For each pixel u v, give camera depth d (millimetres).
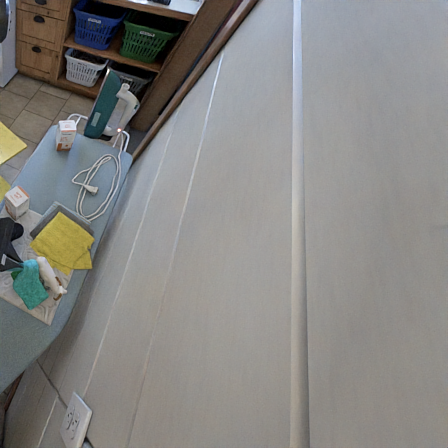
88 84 2307
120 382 341
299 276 181
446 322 109
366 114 189
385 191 153
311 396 140
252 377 176
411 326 118
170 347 275
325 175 197
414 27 185
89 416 372
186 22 1681
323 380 139
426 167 140
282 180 236
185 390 227
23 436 687
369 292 138
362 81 205
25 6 1999
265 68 372
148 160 844
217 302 241
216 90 531
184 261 331
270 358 170
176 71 1679
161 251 414
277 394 156
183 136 602
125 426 286
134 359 335
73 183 911
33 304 688
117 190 891
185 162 505
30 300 691
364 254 148
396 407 111
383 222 147
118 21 1761
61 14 1903
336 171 190
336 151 198
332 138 207
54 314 691
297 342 161
